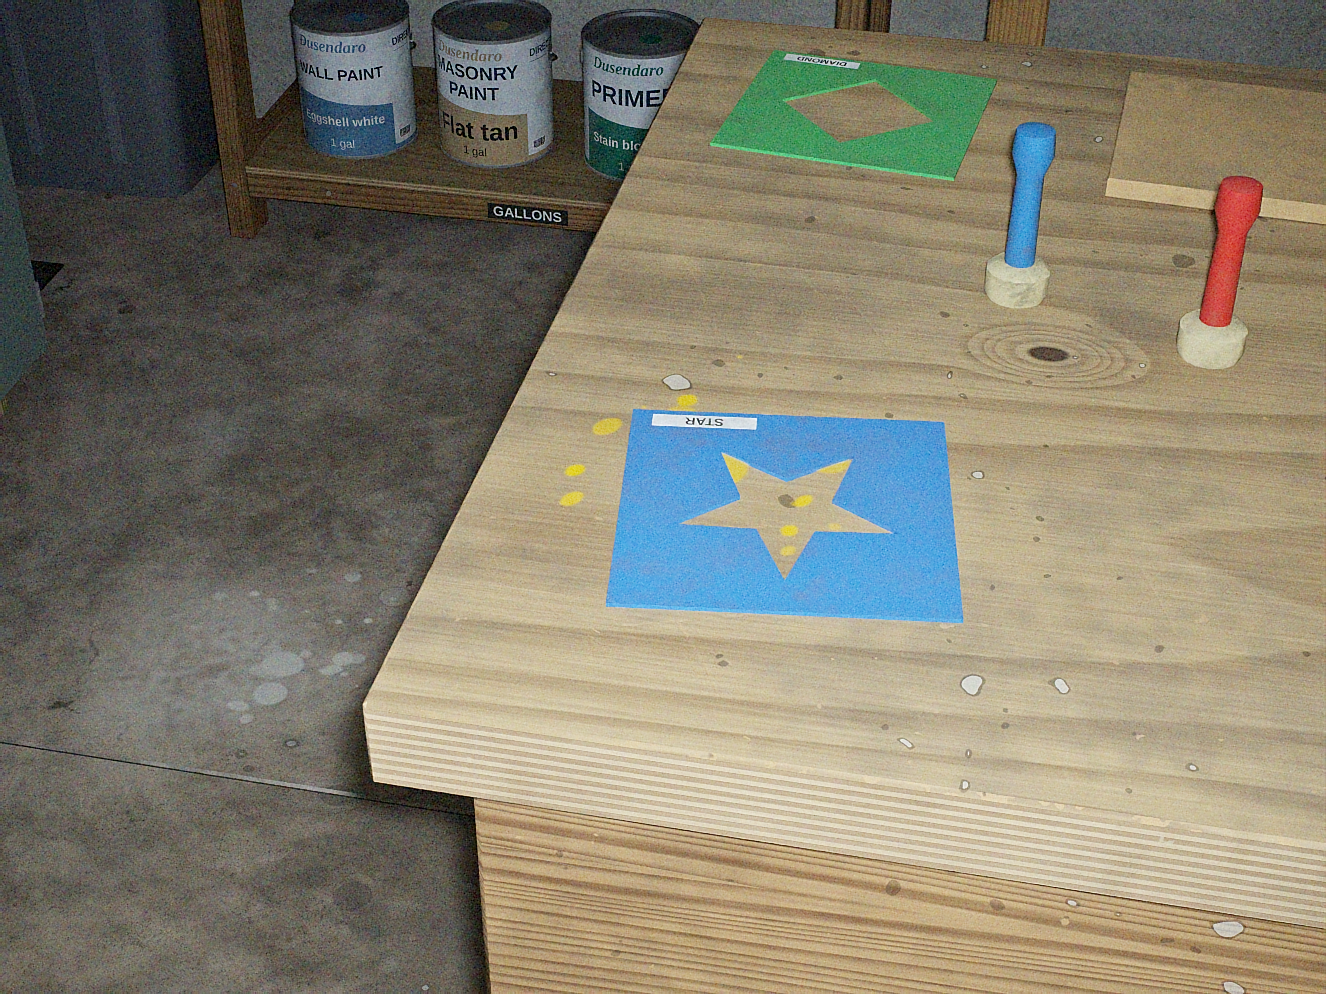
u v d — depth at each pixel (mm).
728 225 1100
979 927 785
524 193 2749
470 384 2563
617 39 2716
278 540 2283
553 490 890
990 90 1248
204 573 2231
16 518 2315
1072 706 772
